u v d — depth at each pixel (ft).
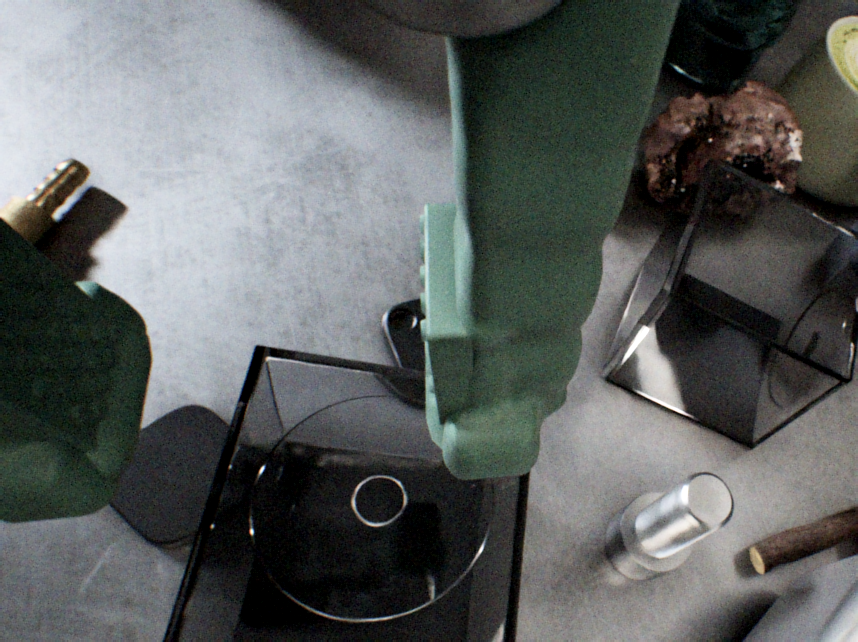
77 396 0.320
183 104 0.978
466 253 0.256
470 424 0.350
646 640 0.869
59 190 0.830
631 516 0.866
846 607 0.718
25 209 0.795
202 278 0.877
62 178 0.834
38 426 0.298
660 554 0.846
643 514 0.847
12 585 0.676
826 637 0.692
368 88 1.108
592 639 0.846
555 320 0.290
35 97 0.907
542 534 0.883
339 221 0.982
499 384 0.333
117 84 0.956
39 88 0.914
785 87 1.317
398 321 0.945
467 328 0.285
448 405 0.343
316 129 1.038
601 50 0.172
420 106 1.129
